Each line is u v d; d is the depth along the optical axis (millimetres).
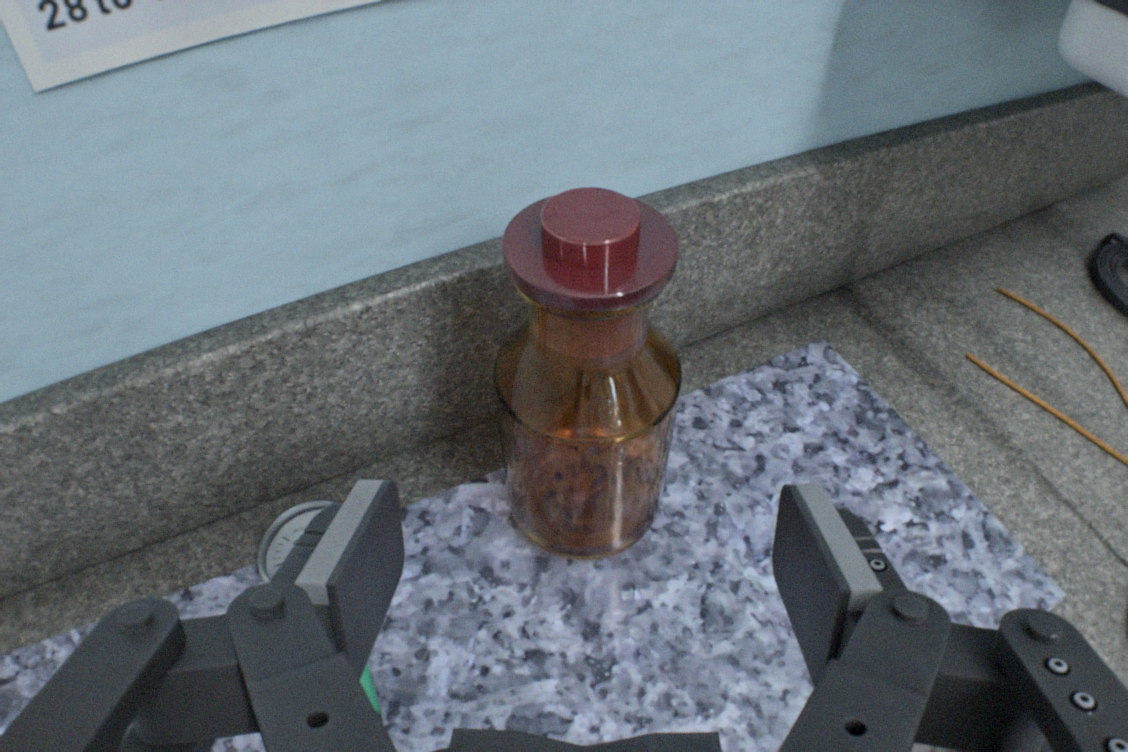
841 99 348
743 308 400
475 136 271
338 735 68
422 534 317
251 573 302
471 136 271
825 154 357
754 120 331
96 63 188
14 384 245
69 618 285
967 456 343
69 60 183
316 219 264
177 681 89
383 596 128
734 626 285
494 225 305
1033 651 83
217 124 222
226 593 295
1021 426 356
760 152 348
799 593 121
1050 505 321
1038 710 76
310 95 231
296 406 297
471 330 315
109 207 222
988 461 341
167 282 251
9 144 192
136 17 185
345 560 109
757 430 356
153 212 231
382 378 310
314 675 77
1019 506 321
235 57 210
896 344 400
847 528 124
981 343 400
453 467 345
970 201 441
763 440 351
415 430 343
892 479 333
